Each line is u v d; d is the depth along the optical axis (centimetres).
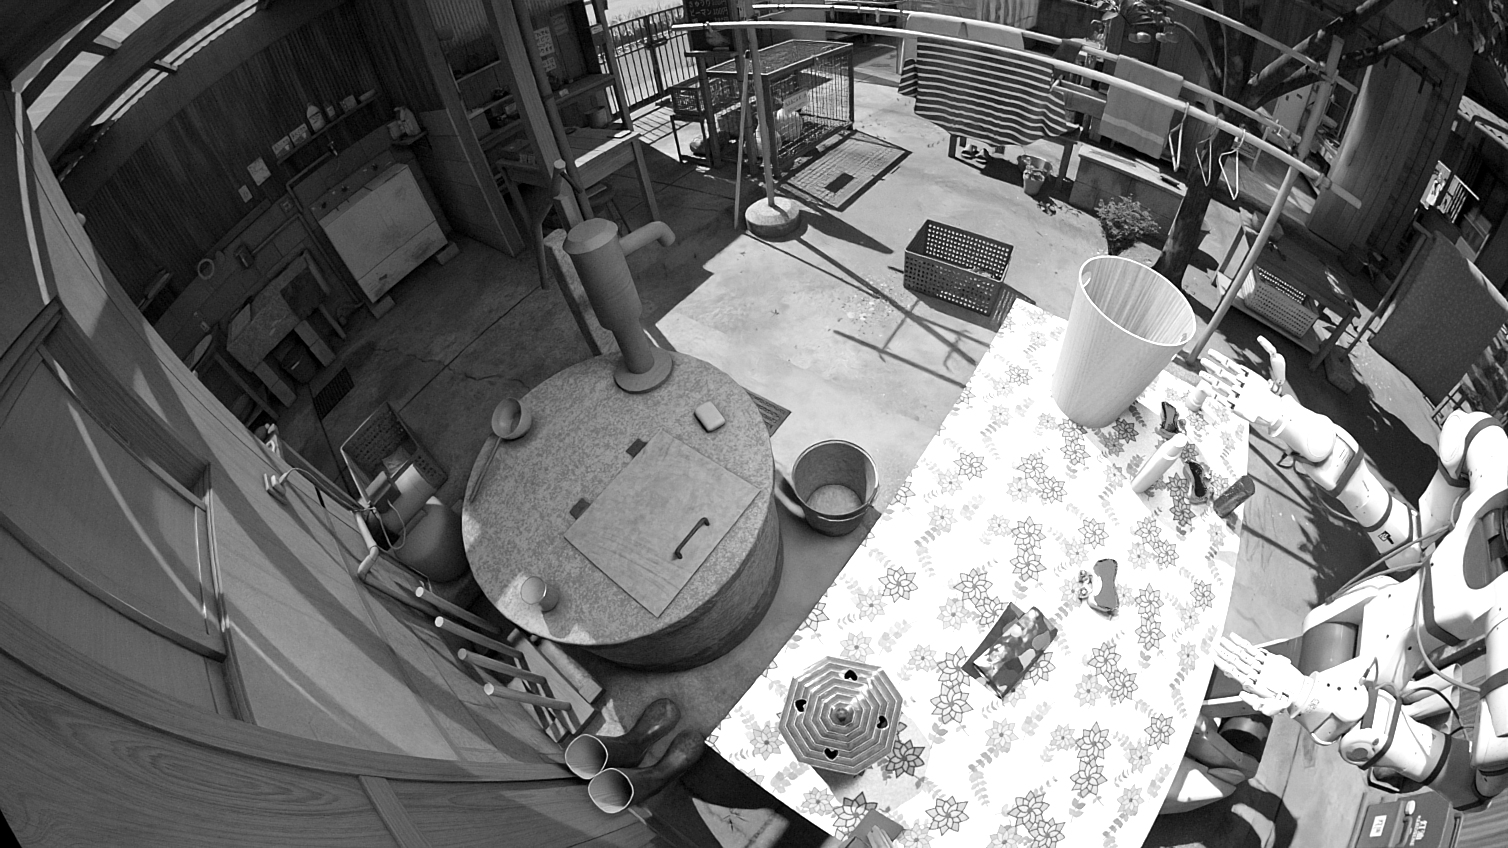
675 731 130.0
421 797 50.0
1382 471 133.8
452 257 327.5
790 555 165.2
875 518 170.7
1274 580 124.8
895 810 54.7
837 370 215.3
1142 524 77.0
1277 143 443.6
